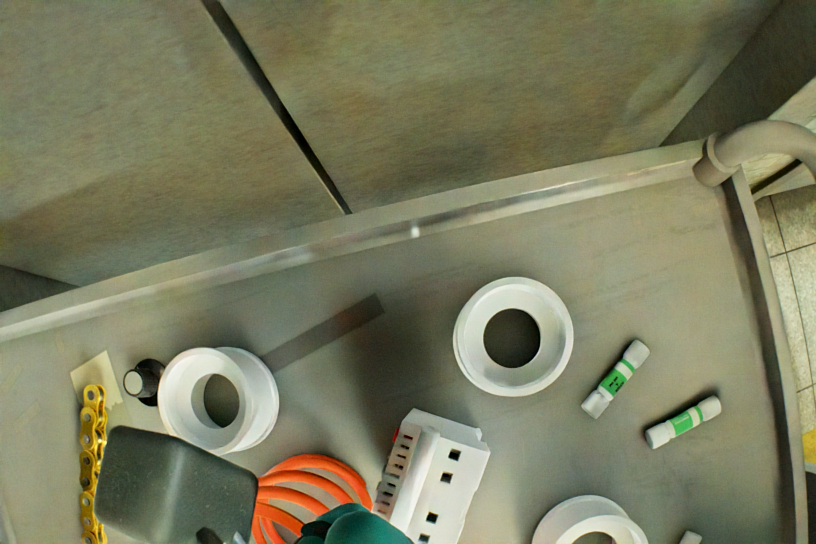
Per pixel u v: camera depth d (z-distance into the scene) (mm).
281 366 347
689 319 339
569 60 394
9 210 380
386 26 309
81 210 434
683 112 545
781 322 313
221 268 342
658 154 335
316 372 346
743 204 327
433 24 317
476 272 351
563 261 349
